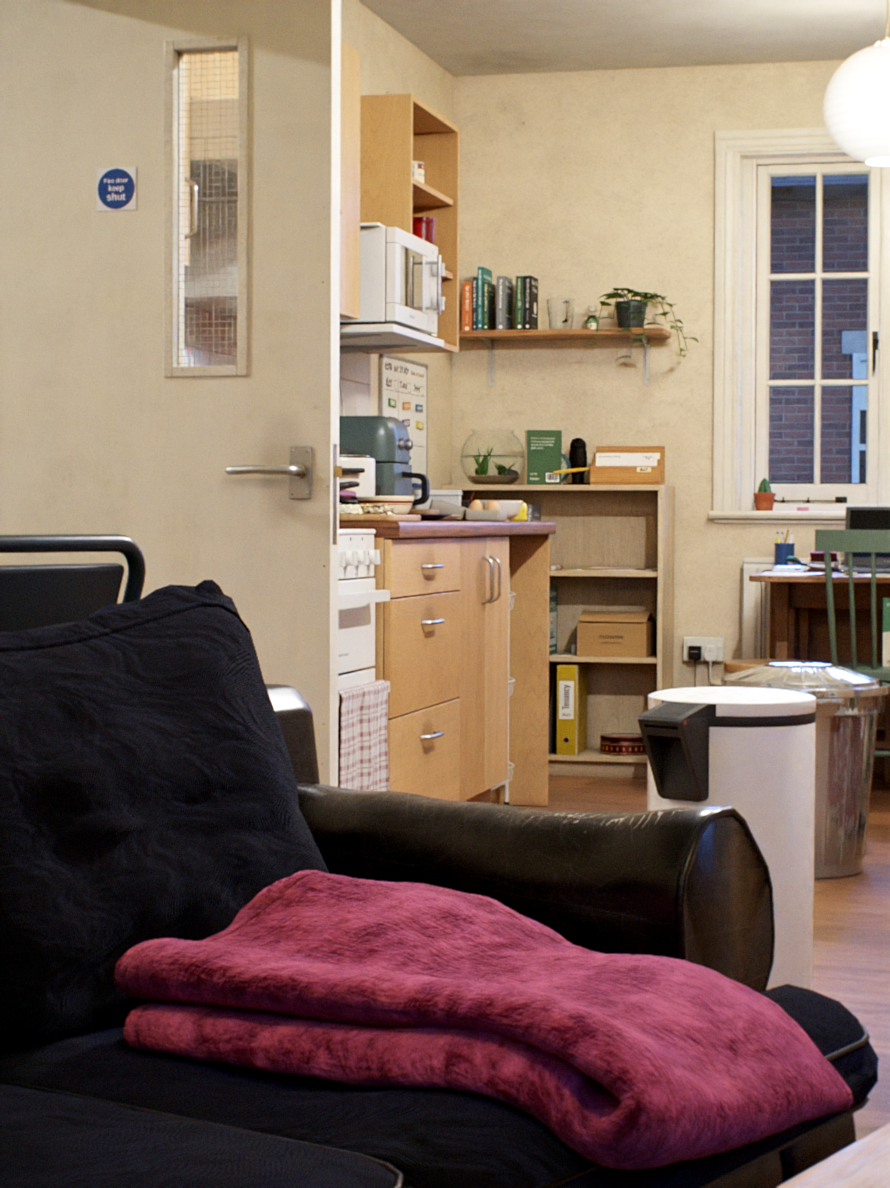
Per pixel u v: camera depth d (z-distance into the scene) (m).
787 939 4.020
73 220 4.189
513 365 8.373
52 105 4.195
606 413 8.294
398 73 7.649
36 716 2.323
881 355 8.143
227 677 2.584
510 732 7.247
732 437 8.174
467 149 8.392
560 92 8.301
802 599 7.702
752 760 3.983
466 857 2.603
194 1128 1.869
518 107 8.341
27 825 2.250
